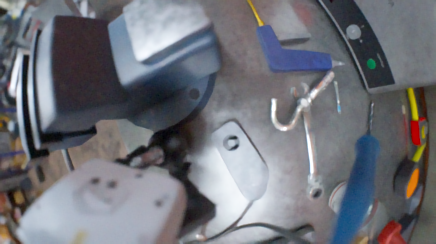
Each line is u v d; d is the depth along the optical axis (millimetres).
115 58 120
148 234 58
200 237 164
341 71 196
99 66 105
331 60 181
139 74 117
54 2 1431
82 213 54
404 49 79
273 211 209
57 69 72
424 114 158
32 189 1558
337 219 52
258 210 212
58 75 72
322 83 179
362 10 115
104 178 90
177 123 201
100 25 114
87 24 101
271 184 210
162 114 202
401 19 63
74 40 87
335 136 198
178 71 137
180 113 199
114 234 50
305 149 204
